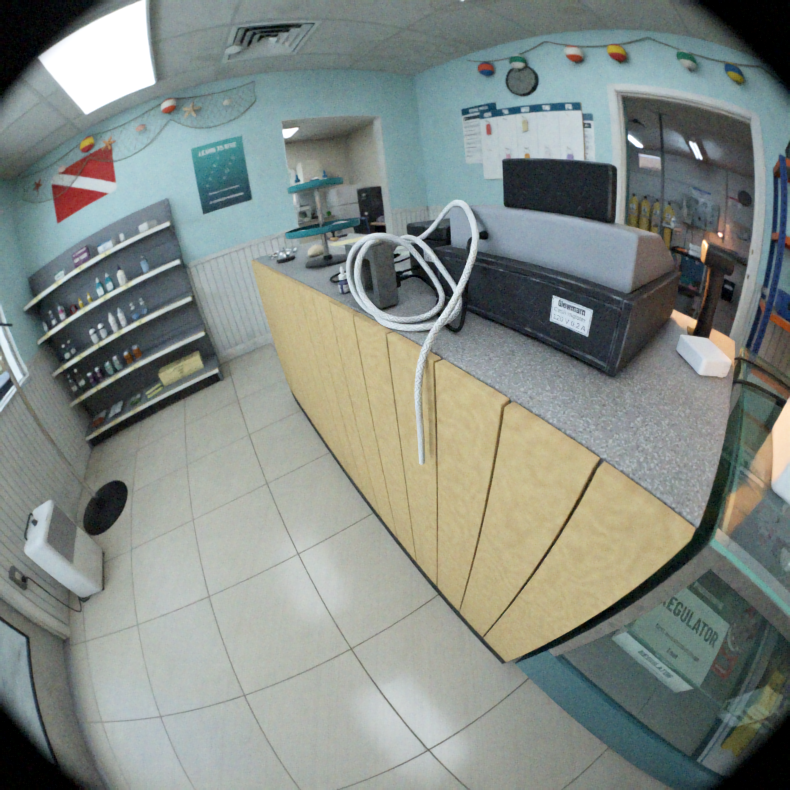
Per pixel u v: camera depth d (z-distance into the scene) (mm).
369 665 787
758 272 789
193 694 614
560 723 511
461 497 497
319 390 1124
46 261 1147
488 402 341
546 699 599
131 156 1239
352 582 1048
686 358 348
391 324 487
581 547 287
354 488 1413
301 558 1138
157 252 1786
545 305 378
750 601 103
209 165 1696
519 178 395
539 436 291
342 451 1239
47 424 1225
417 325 469
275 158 1969
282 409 1955
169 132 1322
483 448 386
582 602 310
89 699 367
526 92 1386
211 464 1600
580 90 1097
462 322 443
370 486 1069
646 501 201
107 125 910
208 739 470
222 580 1043
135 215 1515
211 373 2243
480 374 368
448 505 556
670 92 607
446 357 407
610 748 356
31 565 601
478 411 364
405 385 503
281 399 2047
